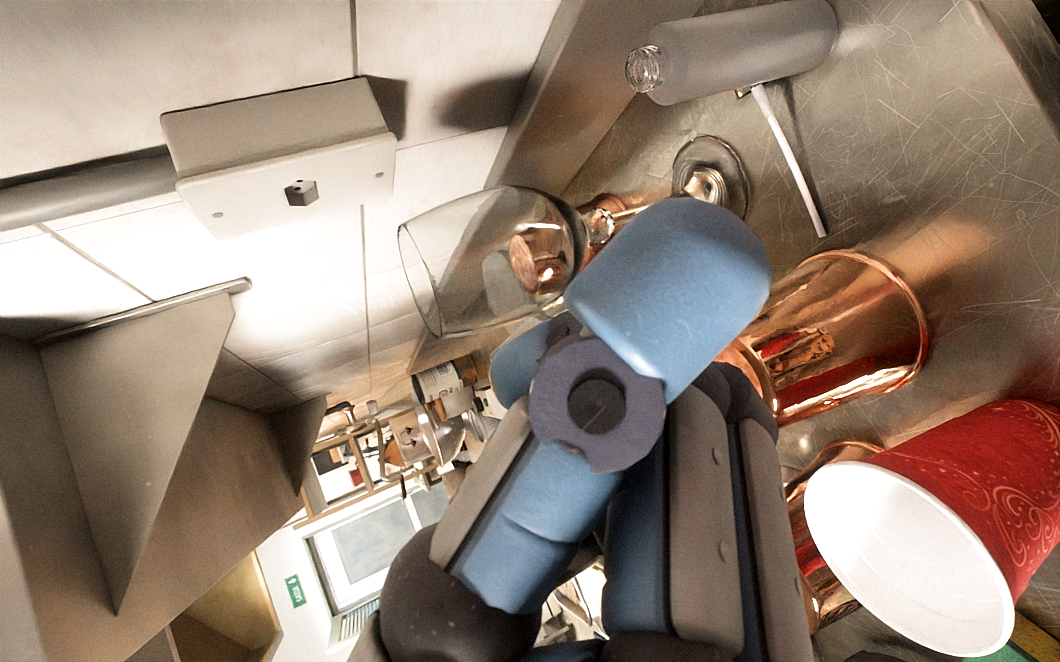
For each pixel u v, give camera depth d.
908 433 0.307
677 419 0.065
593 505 0.055
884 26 0.249
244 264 0.488
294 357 0.938
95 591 0.418
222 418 0.995
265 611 2.720
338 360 1.135
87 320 0.467
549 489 0.053
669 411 0.066
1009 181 0.225
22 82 0.224
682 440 0.063
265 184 0.291
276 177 0.289
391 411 4.163
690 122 0.381
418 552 0.058
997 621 0.193
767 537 0.067
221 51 0.251
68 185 0.276
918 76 0.243
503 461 0.055
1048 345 0.232
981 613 0.205
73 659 0.365
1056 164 0.210
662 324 0.051
